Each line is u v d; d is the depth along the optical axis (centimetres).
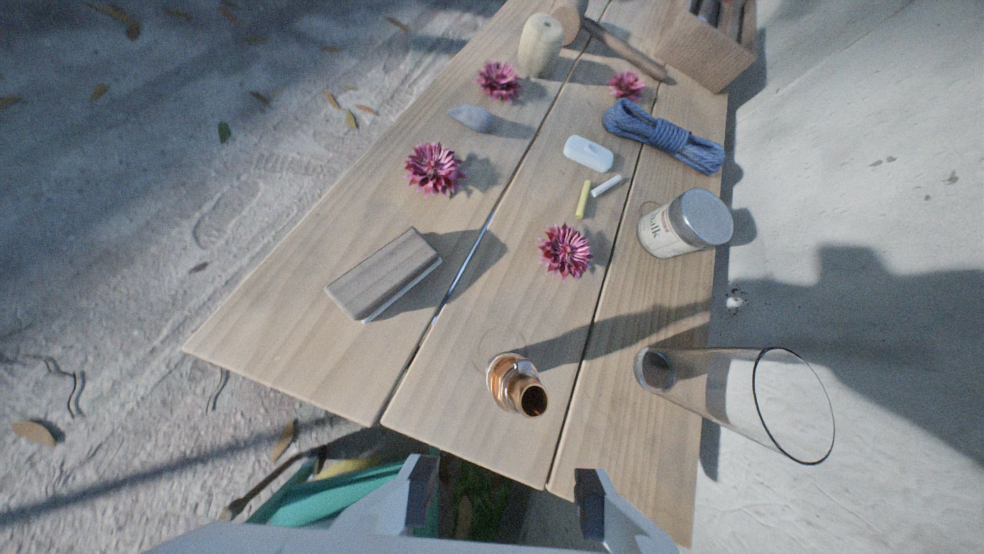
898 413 24.8
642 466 28.9
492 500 80.7
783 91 57.7
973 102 30.1
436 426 25.1
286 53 113.9
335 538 6.9
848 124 41.7
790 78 57.1
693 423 32.2
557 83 46.8
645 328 34.8
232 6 114.5
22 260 71.0
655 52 58.5
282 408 75.2
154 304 75.2
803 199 42.6
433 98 38.1
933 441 22.5
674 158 48.7
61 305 70.1
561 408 28.6
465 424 25.7
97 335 70.1
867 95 41.2
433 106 37.6
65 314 69.8
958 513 20.2
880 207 33.2
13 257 70.7
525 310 31.2
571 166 41.0
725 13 63.6
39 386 64.5
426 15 145.4
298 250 26.9
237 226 87.2
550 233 33.5
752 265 45.2
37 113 82.8
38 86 85.3
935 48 35.9
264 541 6.6
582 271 34.2
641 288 36.8
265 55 110.9
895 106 37.0
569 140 40.7
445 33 144.7
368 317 25.5
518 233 34.5
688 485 29.5
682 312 37.4
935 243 27.7
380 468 61.8
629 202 41.8
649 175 45.2
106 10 98.7
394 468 62.1
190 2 109.7
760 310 40.5
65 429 63.4
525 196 36.8
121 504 61.9
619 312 34.6
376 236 29.4
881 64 41.5
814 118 47.8
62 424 63.5
